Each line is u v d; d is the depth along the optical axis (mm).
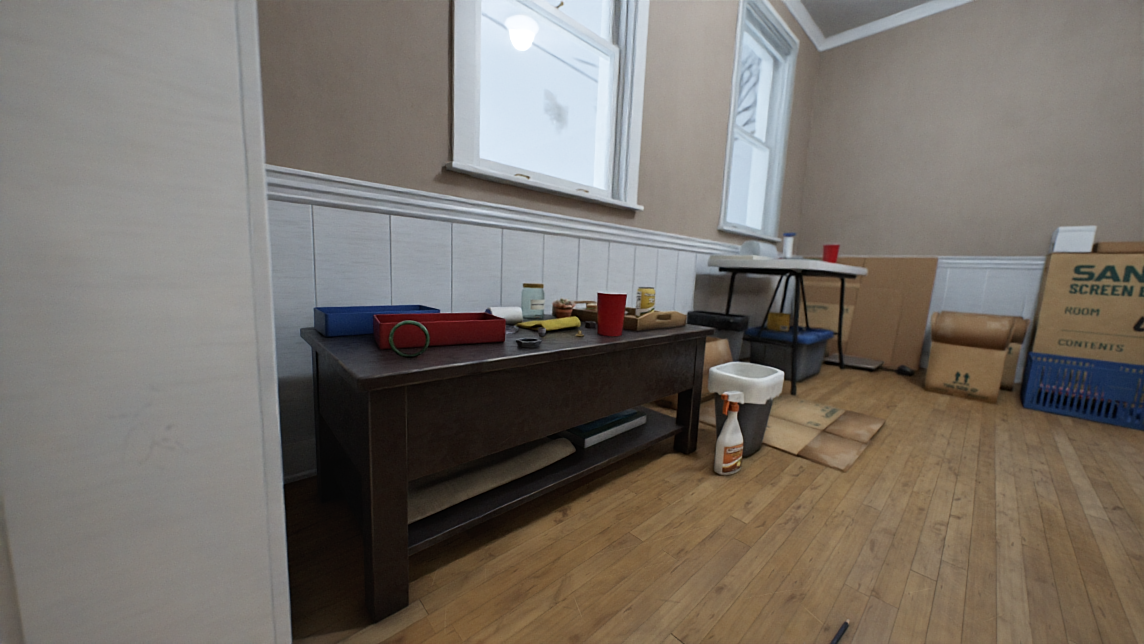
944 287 2943
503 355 786
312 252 1086
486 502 875
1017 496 1200
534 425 876
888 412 1934
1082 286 2233
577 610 726
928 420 1845
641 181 2024
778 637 690
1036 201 2600
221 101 407
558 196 1665
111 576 395
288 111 1021
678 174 2240
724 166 2574
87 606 386
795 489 1181
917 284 2998
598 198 1762
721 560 871
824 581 824
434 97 1267
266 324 458
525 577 798
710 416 1736
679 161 2231
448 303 1374
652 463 1303
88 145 352
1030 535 1011
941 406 2070
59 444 362
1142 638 722
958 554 926
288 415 1093
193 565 437
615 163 1954
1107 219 2397
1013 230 2681
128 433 391
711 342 1933
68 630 380
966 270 2851
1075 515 1111
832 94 3410
